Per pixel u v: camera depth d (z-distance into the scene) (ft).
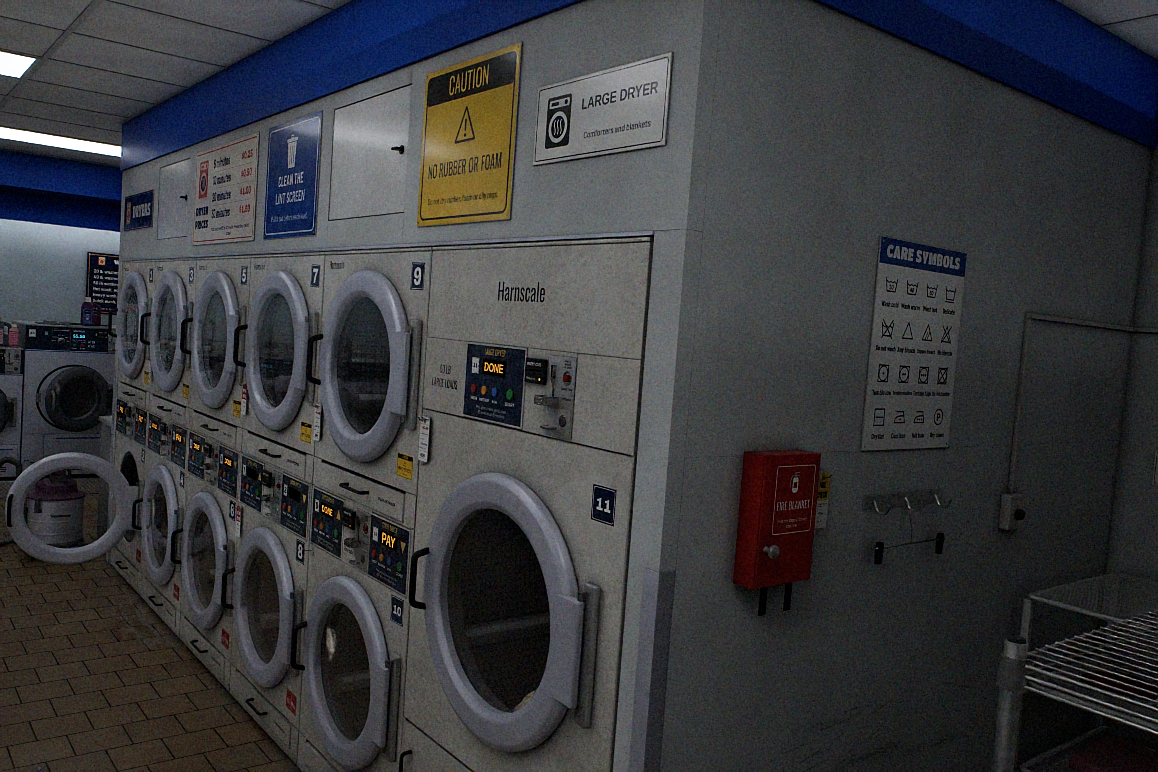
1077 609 9.441
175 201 16.581
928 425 8.596
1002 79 8.782
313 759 11.324
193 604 14.901
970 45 8.394
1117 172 10.549
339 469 10.900
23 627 15.960
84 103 17.860
